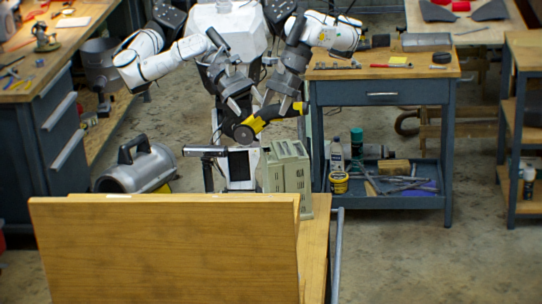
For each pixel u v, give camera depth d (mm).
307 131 4869
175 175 4750
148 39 2737
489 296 3573
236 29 2766
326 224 2618
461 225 4084
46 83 3817
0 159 3877
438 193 4082
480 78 5588
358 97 3781
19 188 3943
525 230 4007
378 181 4228
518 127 3760
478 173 4535
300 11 2783
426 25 4452
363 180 4248
